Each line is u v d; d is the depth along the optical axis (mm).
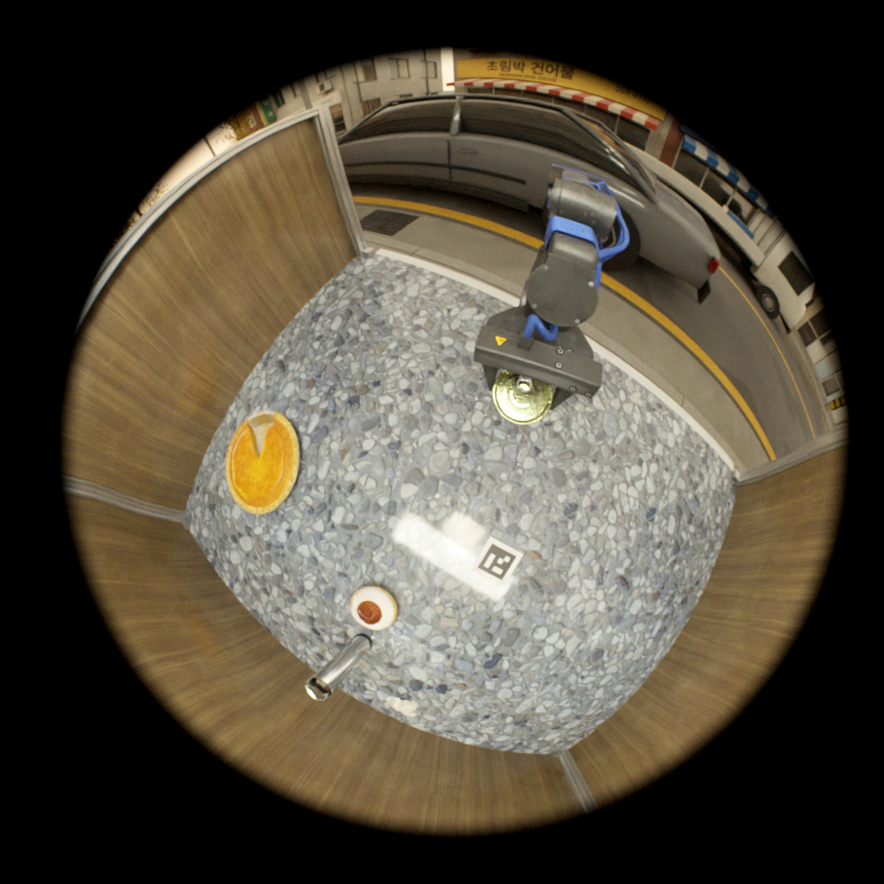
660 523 536
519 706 438
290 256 540
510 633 496
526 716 426
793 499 203
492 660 480
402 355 649
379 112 815
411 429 605
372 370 642
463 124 951
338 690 444
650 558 517
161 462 429
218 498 575
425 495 572
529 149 1000
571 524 548
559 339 296
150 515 377
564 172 236
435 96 604
